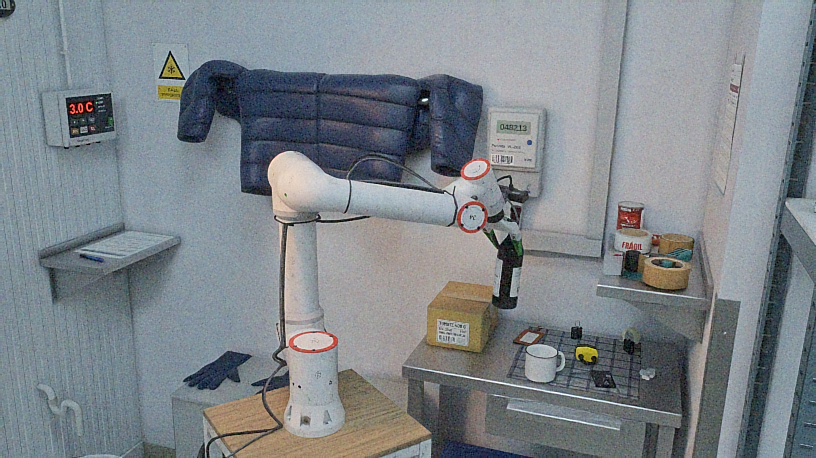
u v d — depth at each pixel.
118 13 2.583
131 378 2.974
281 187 1.580
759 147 1.448
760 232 1.488
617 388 1.929
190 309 2.821
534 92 2.174
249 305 2.723
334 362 1.659
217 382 2.504
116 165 2.750
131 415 2.998
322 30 2.346
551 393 1.905
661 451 1.878
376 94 2.190
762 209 1.476
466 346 2.132
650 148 2.106
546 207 2.252
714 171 1.944
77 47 2.507
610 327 2.283
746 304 1.533
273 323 2.708
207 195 2.658
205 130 2.364
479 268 2.378
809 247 1.171
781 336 1.527
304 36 2.372
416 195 1.638
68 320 2.606
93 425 2.790
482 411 2.511
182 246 2.756
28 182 2.372
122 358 2.907
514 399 1.954
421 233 2.415
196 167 2.643
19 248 2.364
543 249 2.229
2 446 2.391
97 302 2.736
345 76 2.242
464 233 2.364
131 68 2.625
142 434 3.078
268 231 2.611
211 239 2.703
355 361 2.631
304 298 1.737
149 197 2.747
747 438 1.594
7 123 2.272
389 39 2.280
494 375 1.986
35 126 2.375
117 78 2.656
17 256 2.360
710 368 1.591
